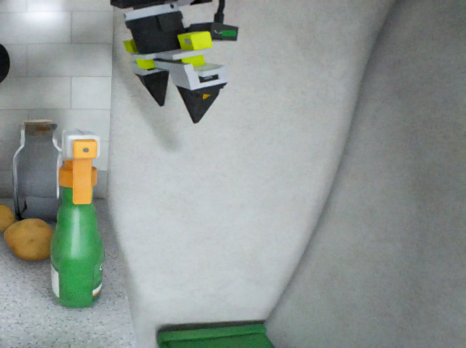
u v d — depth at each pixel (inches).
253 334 31.71
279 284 32.28
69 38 20.16
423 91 16.40
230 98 22.42
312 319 27.04
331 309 24.65
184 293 32.80
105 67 21.24
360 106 21.41
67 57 20.90
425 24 16.35
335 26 18.82
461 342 14.60
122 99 22.80
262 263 30.67
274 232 28.67
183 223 28.27
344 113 22.37
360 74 20.55
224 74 10.75
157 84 16.05
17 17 19.32
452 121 15.06
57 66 21.25
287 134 23.68
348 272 23.27
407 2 17.29
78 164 9.71
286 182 25.94
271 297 33.35
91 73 21.49
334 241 25.47
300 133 23.57
